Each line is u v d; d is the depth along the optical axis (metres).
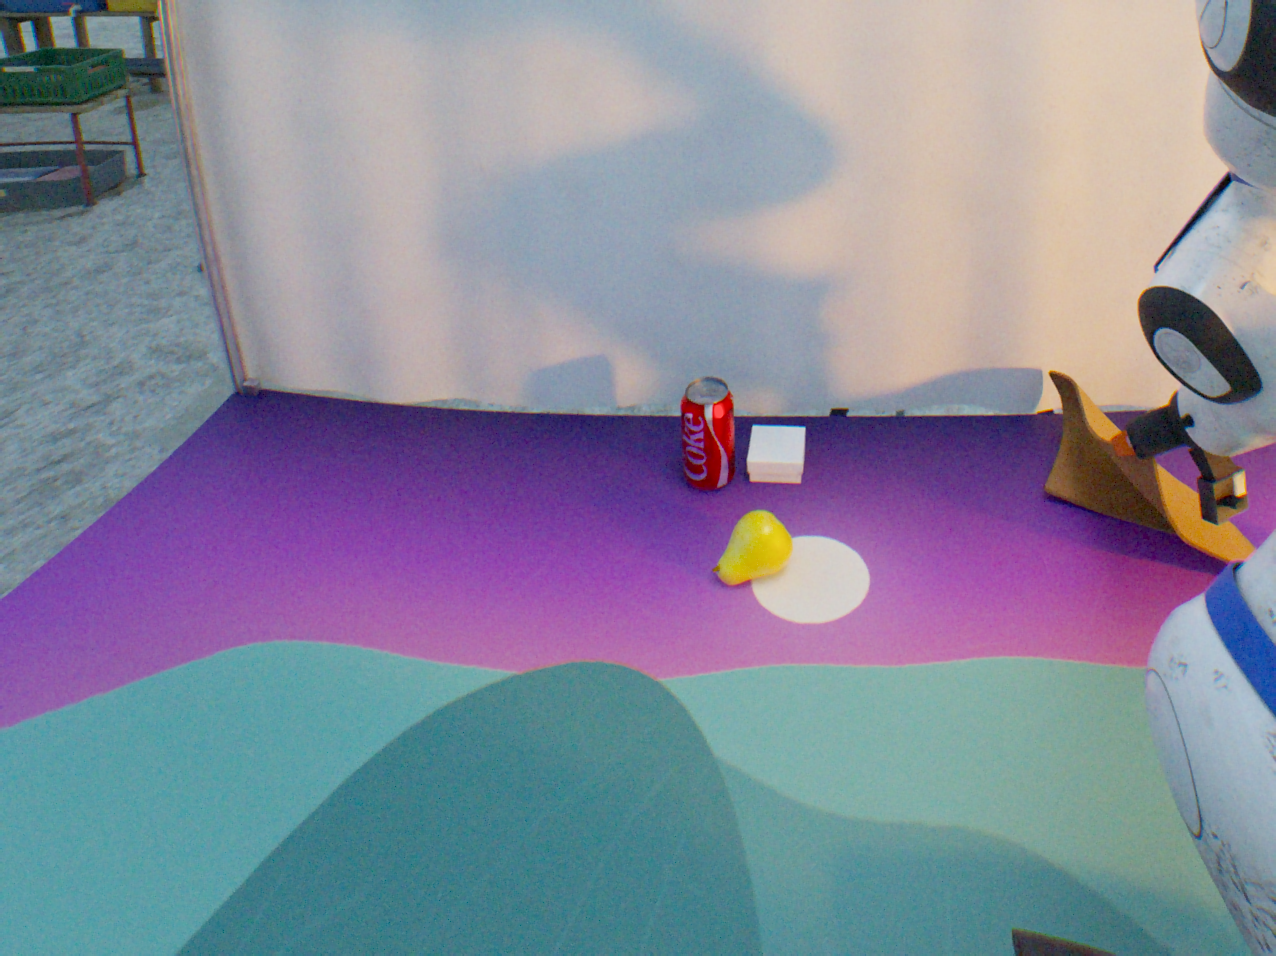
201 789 0.692
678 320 1.125
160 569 0.847
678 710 0.704
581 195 1.080
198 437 1.012
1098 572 0.864
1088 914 0.602
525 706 0.702
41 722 0.763
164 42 0.996
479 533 0.906
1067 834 0.628
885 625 0.806
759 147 1.059
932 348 1.133
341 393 2.302
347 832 0.649
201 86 1.049
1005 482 1.011
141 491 0.937
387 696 0.714
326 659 0.746
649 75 1.055
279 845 0.655
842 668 0.754
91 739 0.741
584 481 1.004
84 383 2.277
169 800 0.693
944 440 1.086
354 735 0.693
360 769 0.674
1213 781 0.321
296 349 1.118
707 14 1.035
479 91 1.049
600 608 0.816
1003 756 0.667
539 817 0.635
